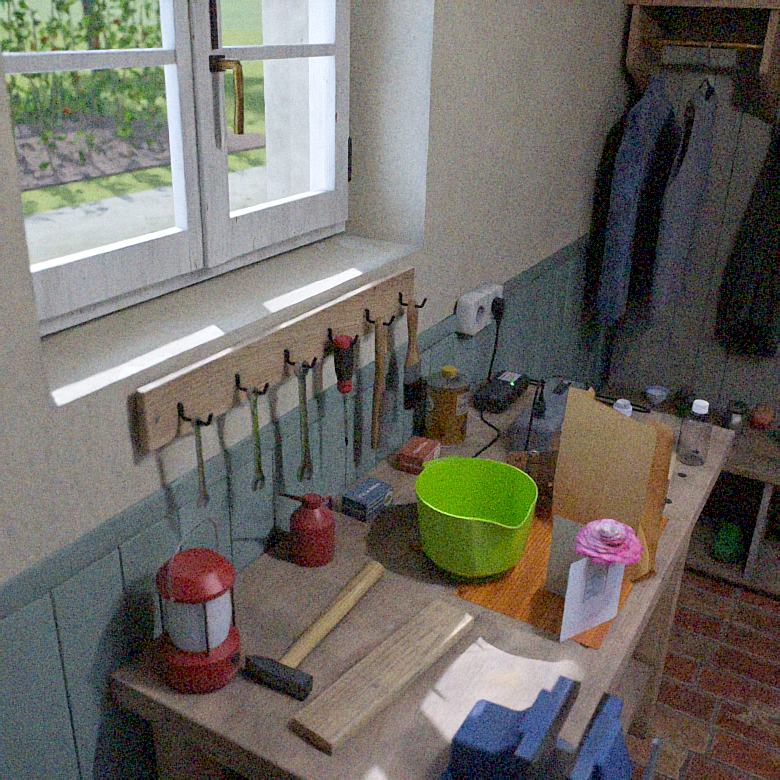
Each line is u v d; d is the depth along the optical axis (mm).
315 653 1239
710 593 2829
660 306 2539
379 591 1374
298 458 1498
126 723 1255
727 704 2374
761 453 2754
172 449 1214
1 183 887
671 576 2040
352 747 1084
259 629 1282
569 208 2484
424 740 1098
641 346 3110
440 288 1853
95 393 1066
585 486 1463
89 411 1063
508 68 1899
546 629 1300
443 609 1307
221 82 1345
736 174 2754
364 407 1664
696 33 2676
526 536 1379
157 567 1234
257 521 1433
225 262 1436
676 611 2737
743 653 2569
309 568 1424
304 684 1146
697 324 2980
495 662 1233
